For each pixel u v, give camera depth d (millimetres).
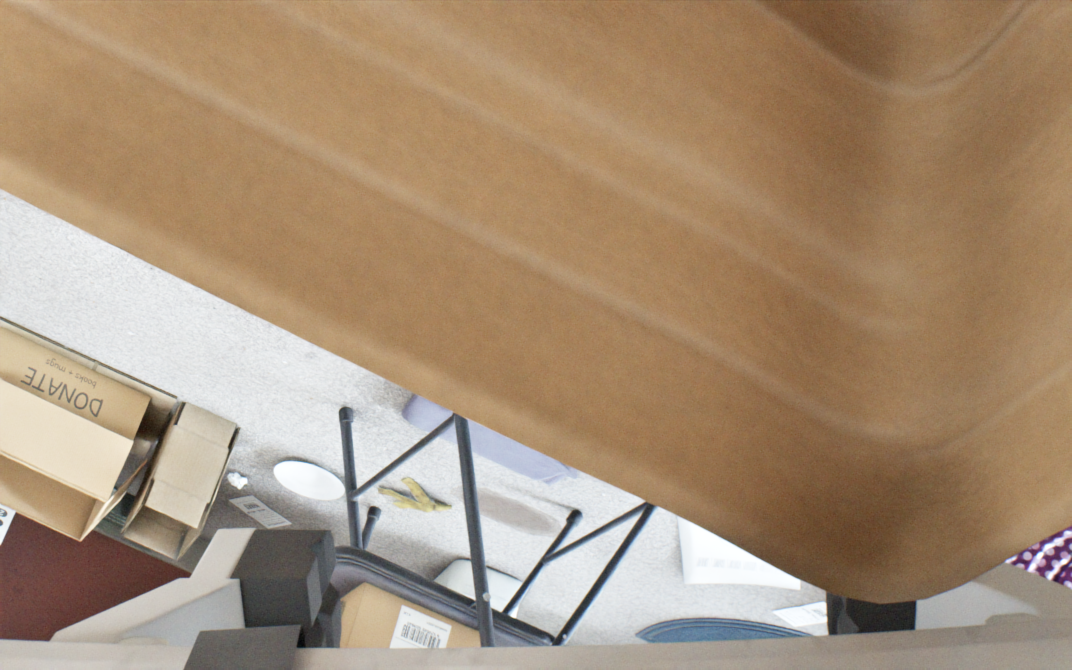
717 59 165
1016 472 125
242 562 179
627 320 141
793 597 2784
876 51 178
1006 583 145
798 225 157
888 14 182
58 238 2616
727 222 152
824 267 156
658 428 136
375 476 2557
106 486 2808
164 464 2841
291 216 134
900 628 159
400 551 3149
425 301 135
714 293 147
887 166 167
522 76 153
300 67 144
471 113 148
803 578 134
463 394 131
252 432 2938
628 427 135
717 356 143
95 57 136
